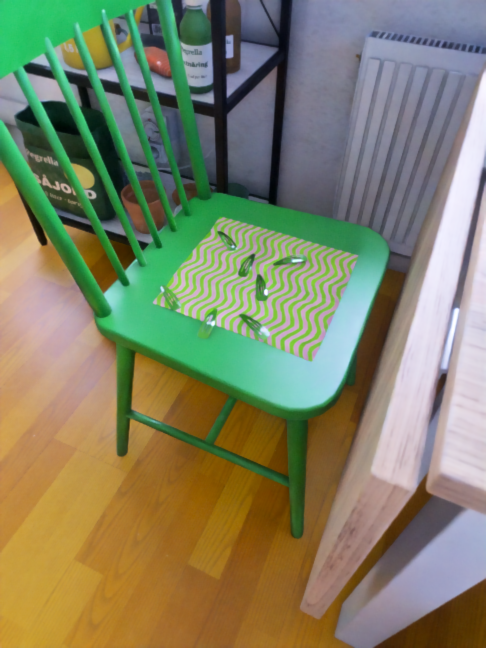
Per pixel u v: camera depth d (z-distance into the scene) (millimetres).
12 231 1526
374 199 1197
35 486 976
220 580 867
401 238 1244
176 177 803
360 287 738
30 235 1514
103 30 617
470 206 439
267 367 633
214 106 895
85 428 1065
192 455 1026
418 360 319
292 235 822
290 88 1191
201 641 806
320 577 441
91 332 1251
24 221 1562
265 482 989
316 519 941
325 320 690
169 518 937
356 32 1046
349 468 512
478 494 236
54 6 537
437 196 715
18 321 1273
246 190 1299
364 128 1083
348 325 685
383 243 811
